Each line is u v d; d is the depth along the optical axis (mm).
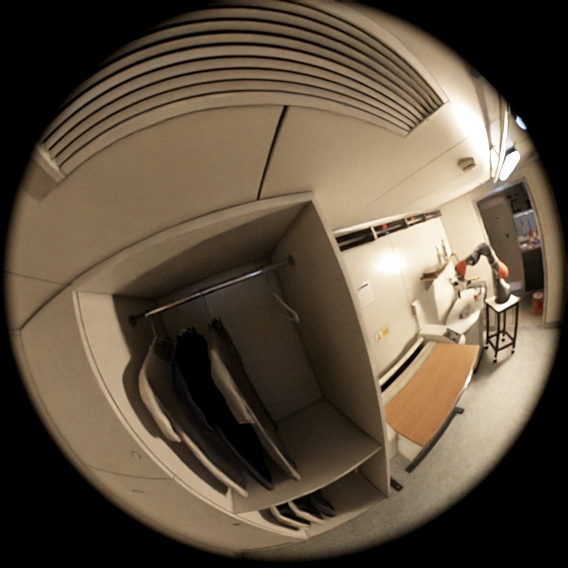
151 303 690
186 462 289
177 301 531
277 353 890
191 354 471
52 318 149
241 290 885
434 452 532
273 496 292
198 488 216
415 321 1272
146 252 296
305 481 352
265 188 336
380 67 70
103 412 170
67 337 170
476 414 516
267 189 343
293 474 344
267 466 476
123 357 338
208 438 416
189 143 147
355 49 53
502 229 1171
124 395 257
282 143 215
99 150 66
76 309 202
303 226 501
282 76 92
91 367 191
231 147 188
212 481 301
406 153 304
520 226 848
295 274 697
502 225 1148
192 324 787
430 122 168
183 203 261
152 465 174
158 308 505
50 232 75
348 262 1111
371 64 70
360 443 468
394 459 678
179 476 206
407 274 1301
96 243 190
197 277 747
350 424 612
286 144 220
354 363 479
